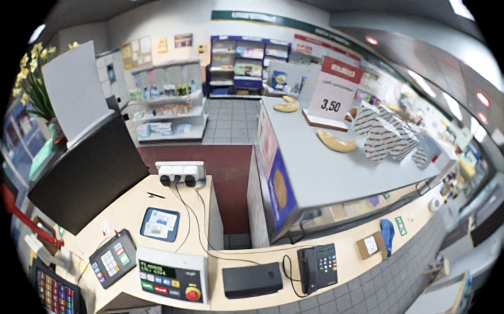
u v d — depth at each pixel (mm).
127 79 2743
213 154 2158
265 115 676
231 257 490
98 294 175
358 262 484
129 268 330
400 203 818
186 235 519
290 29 2659
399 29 858
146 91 1572
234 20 2375
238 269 378
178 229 529
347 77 472
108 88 2129
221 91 3457
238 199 1692
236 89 3611
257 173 913
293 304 916
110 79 2102
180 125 2189
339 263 489
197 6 1924
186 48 2692
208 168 1959
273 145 549
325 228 673
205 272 392
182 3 1752
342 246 548
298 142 489
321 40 2860
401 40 1055
